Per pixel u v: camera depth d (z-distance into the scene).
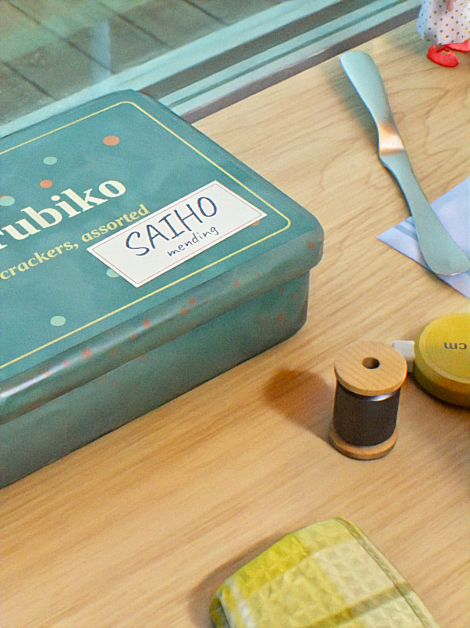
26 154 0.691
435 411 0.626
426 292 0.683
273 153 0.773
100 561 0.581
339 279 0.695
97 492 0.609
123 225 0.646
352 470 0.606
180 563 0.577
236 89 0.892
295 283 0.644
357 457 0.608
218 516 0.594
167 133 0.695
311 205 0.738
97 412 0.617
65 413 0.606
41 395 0.586
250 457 0.616
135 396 0.625
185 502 0.601
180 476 0.611
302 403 0.637
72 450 0.623
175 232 0.639
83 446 0.629
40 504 0.606
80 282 0.620
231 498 0.600
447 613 0.547
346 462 0.609
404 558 0.569
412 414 0.626
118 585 0.572
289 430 0.626
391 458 0.609
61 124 0.706
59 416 0.605
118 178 0.671
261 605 0.532
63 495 0.609
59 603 0.568
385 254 0.706
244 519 0.591
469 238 0.708
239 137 0.785
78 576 0.577
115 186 0.667
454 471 0.600
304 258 0.631
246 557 0.577
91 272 0.624
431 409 0.627
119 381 0.614
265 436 0.624
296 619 0.525
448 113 0.788
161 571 0.575
